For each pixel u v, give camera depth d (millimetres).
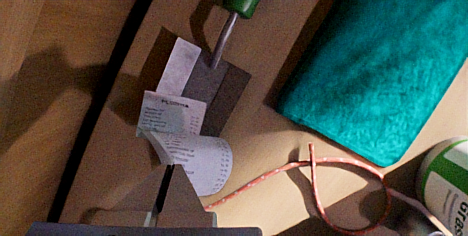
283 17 231
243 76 235
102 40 228
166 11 233
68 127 254
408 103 246
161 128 251
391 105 247
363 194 278
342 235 293
